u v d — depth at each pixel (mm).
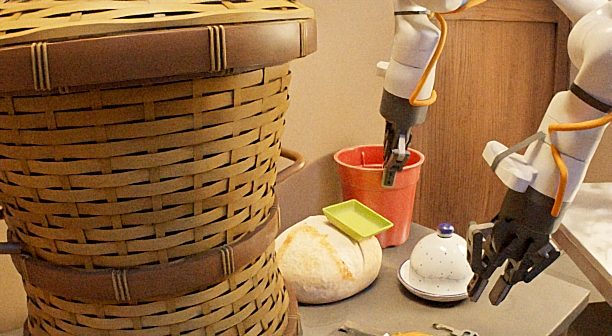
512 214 540
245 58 319
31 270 366
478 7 1204
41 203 331
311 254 735
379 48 1012
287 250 749
